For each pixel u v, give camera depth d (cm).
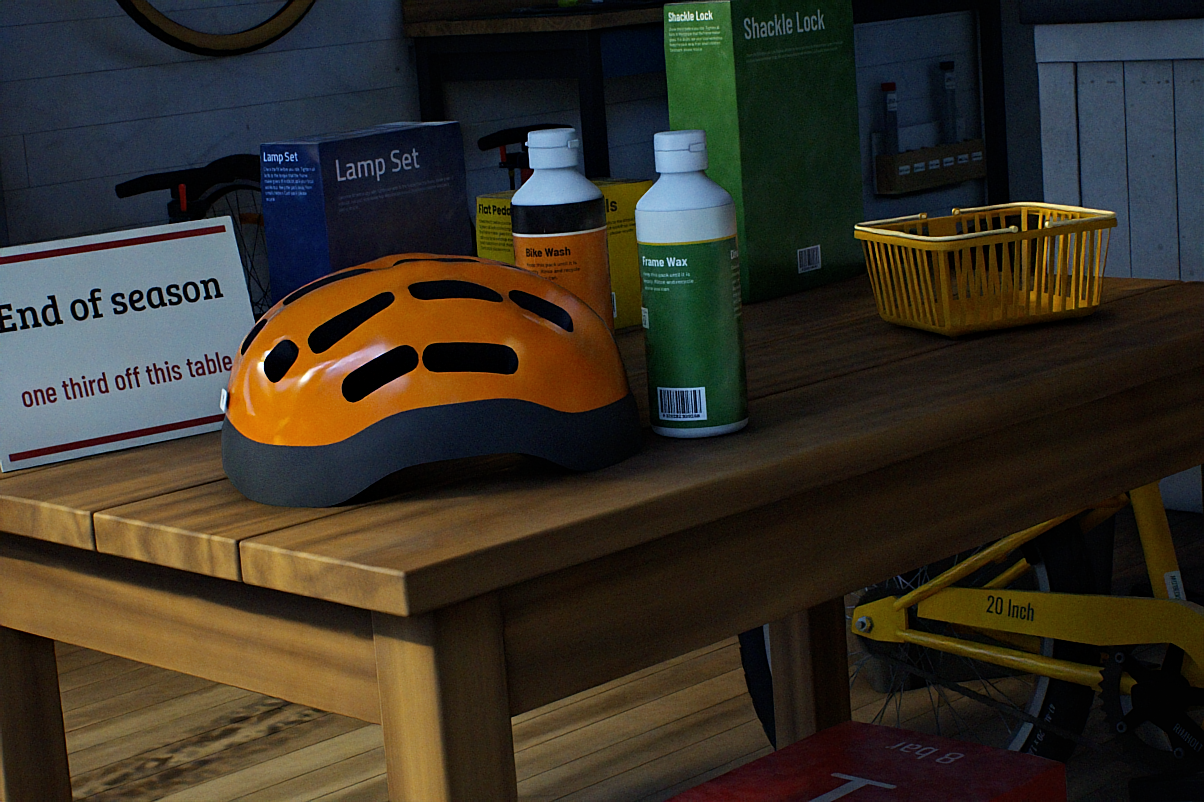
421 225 193.0
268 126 545.7
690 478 150.7
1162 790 239.4
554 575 146.8
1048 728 267.3
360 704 146.7
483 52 559.5
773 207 219.1
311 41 552.0
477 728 142.0
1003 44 710.2
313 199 185.6
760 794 213.3
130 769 336.6
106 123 517.1
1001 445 176.7
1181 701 254.9
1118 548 410.0
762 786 215.3
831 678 240.4
